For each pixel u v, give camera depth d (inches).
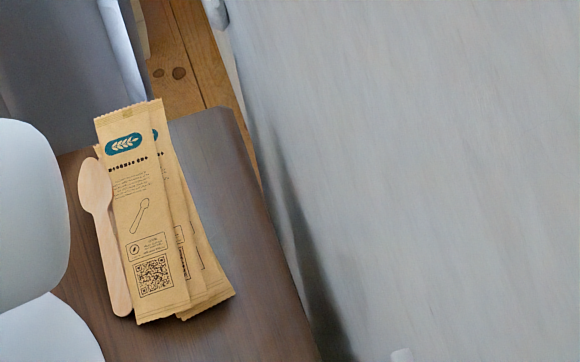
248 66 41.09
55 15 38.28
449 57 14.57
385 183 21.78
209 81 80.44
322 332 45.79
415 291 22.27
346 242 30.00
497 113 13.31
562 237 12.40
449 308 19.56
